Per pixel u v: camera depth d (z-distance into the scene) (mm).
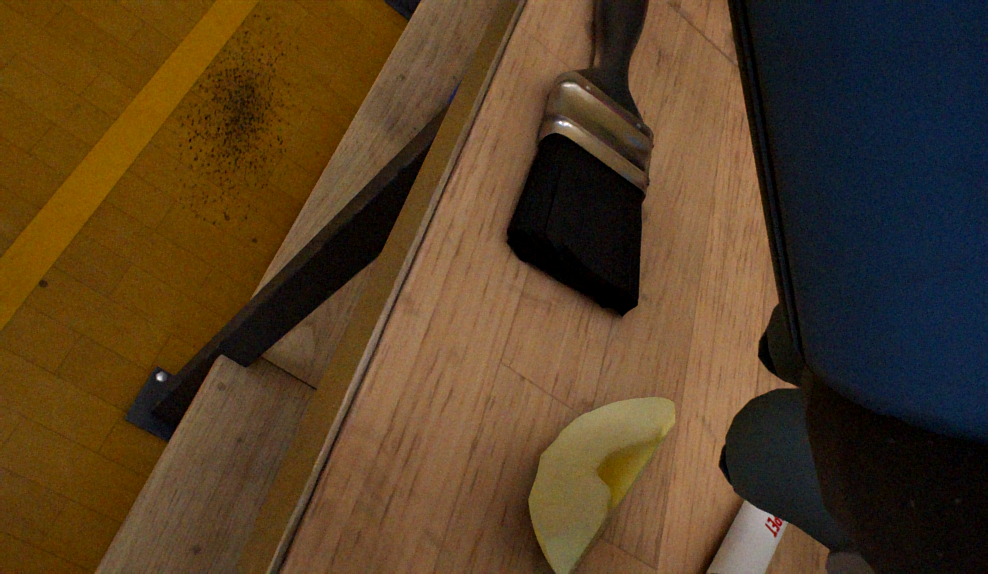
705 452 317
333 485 223
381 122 1125
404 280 268
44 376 991
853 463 54
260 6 1403
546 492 246
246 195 1249
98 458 992
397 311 258
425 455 243
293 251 967
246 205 1242
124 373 1047
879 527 54
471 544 241
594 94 338
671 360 326
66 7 1190
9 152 1066
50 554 926
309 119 1374
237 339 835
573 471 252
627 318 320
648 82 393
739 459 145
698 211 377
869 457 53
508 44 344
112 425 1015
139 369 1060
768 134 51
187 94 1254
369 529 224
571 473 251
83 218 1089
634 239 320
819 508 136
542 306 295
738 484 146
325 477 223
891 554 54
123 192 1136
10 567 900
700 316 348
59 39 1165
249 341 832
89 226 1091
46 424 973
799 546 329
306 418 258
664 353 325
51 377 995
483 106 319
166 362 1083
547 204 297
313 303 748
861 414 53
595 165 322
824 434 58
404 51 1204
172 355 1091
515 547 250
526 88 337
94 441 997
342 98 1434
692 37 436
